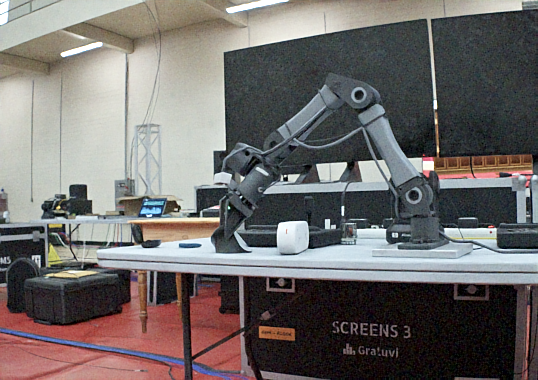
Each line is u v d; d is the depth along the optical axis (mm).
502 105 1899
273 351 2120
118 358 2933
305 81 2281
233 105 2454
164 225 3457
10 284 4130
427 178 1448
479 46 1933
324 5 9404
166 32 11145
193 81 10801
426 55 2031
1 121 14042
